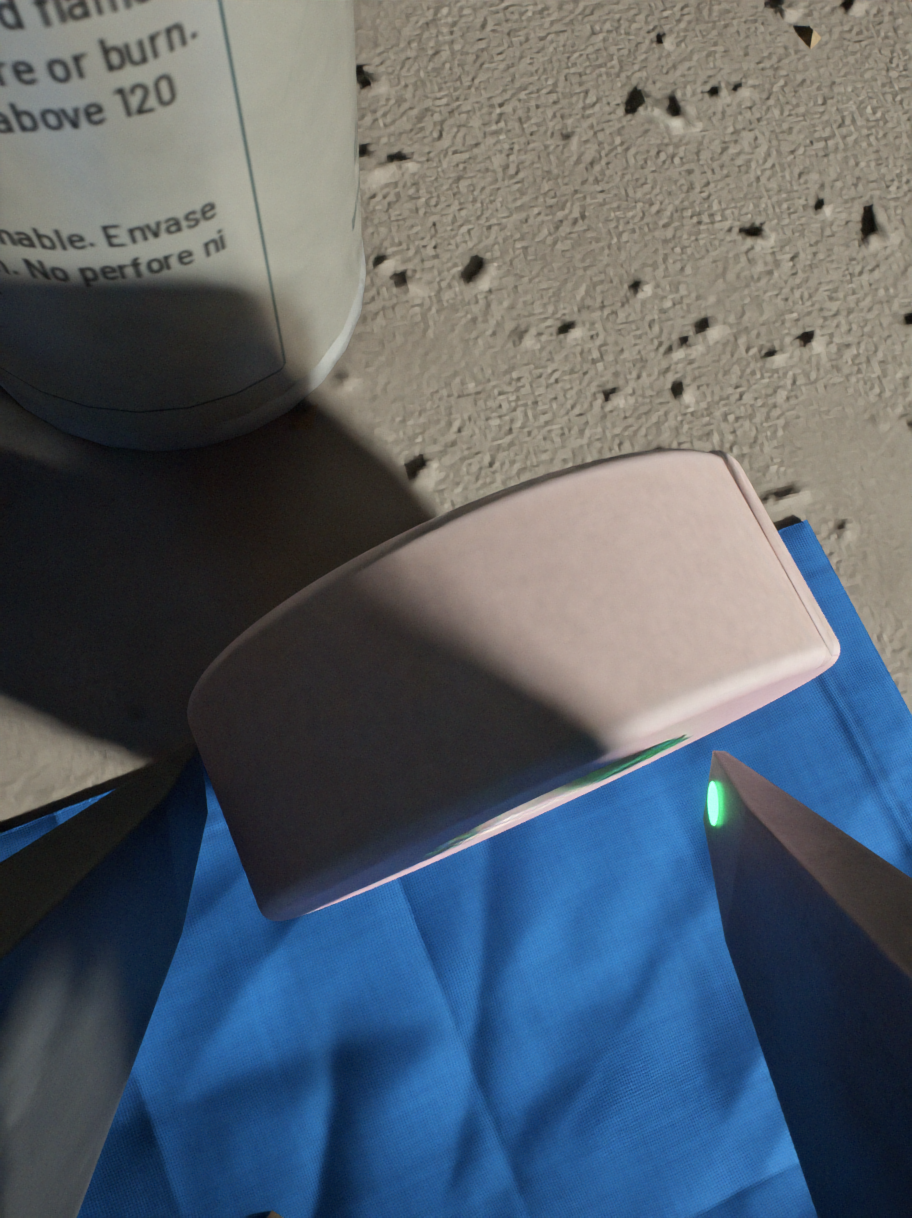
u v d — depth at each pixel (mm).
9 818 147
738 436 173
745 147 191
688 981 146
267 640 94
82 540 159
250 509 163
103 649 155
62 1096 91
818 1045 95
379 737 88
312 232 136
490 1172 137
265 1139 136
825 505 171
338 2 114
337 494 165
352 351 172
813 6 202
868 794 156
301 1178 135
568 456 170
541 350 175
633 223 184
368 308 175
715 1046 144
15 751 149
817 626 103
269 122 112
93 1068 97
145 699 153
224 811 107
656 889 149
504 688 86
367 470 166
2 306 129
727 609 93
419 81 190
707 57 196
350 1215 134
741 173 189
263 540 162
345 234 149
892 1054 83
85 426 160
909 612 166
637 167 188
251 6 98
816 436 174
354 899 146
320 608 91
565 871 149
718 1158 140
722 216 186
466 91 190
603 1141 139
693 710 88
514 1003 144
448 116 188
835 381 178
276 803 95
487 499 91
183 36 95
